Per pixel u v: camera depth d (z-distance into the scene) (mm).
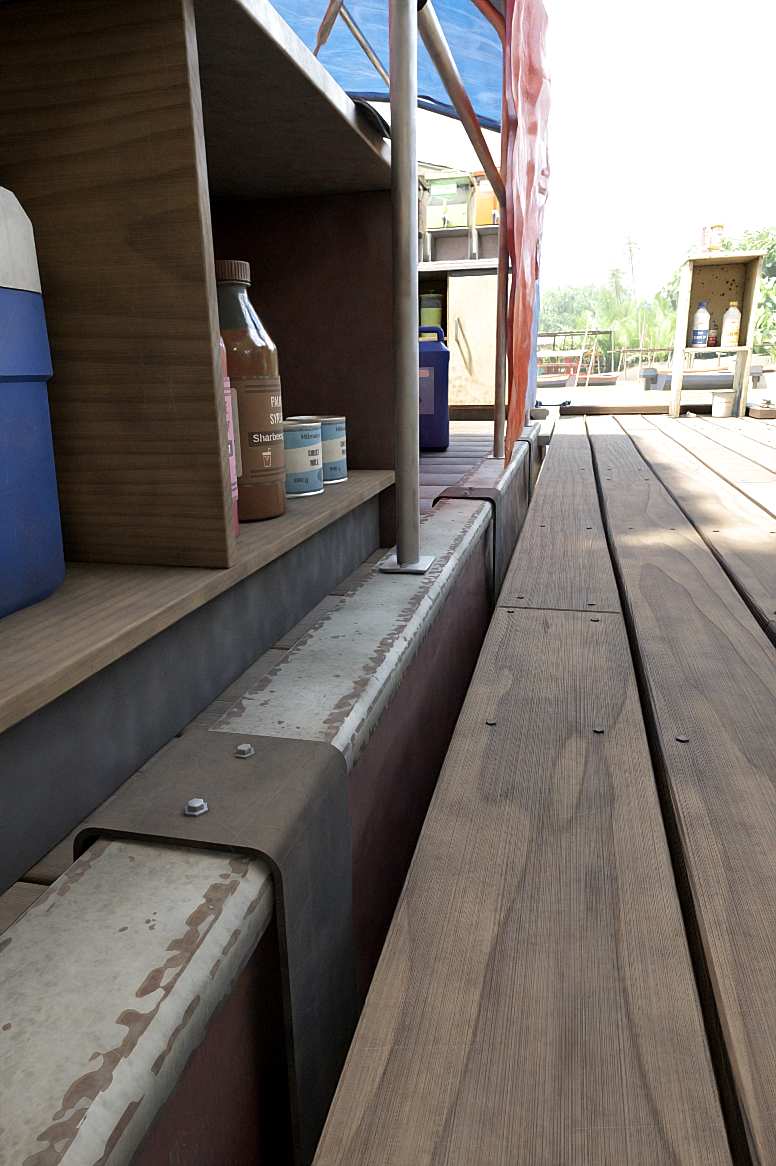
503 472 1528
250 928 316
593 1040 302
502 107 1571
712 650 706
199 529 555
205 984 278
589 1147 262
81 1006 259
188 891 315
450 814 454
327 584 888
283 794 373
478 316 3635
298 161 857
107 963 278
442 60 848
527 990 326
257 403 702
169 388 531
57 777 426
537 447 2966
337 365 1072
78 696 440
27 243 443
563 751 526
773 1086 283
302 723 461
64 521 580
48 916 302
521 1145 263
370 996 326
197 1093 303
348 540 965
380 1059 295
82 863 333
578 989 326
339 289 1044
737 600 852
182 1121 292
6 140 511
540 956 345
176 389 530
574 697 611
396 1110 275
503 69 1552
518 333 1262
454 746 536
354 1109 276
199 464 541
